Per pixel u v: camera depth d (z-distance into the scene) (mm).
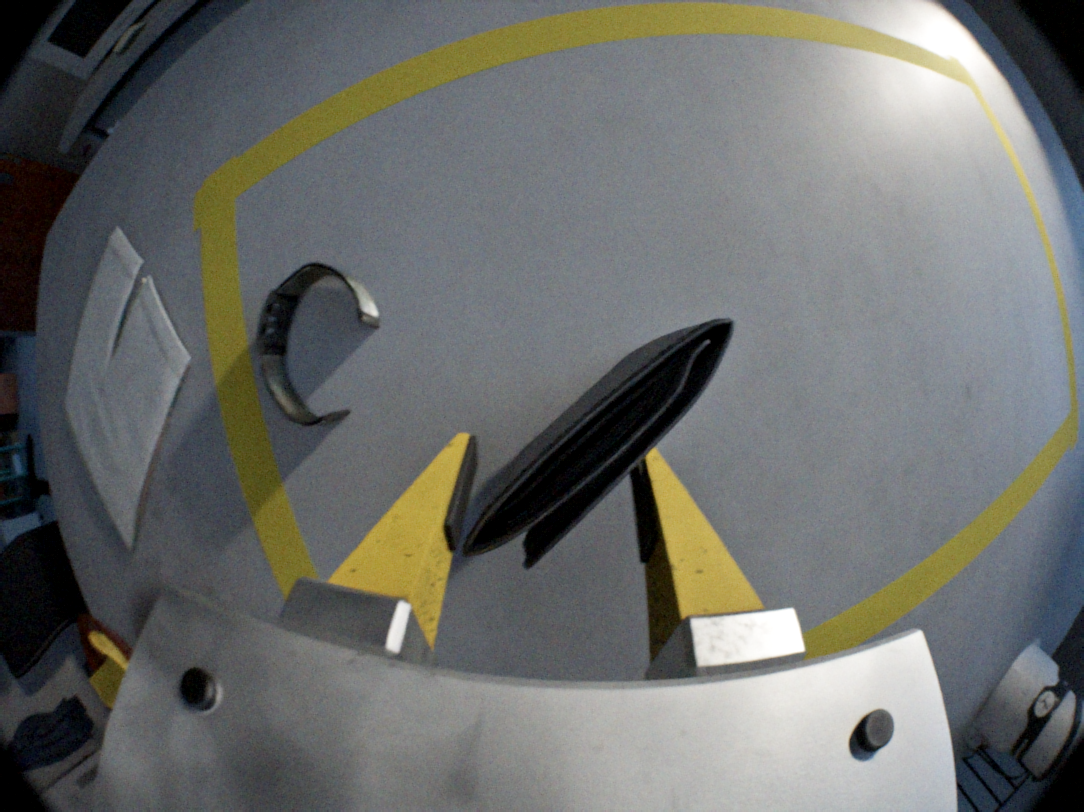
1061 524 157
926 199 167
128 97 259
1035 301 154
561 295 194
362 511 211
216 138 205
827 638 194
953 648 183
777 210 181
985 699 177
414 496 91
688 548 79
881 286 178
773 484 192
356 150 197
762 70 172
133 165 217
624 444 93
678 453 195
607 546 201
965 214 162
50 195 395
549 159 190
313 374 208
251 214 206
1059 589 155
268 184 203
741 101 177
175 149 210
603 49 181
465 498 103
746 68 173
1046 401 159
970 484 177
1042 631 160
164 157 212
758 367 189
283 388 198
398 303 201
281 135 200
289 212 203
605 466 93
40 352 254
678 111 181
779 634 56
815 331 184
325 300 204
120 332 225
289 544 217
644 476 103
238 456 216
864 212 175
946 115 151
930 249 170
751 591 68
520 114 189
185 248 212
